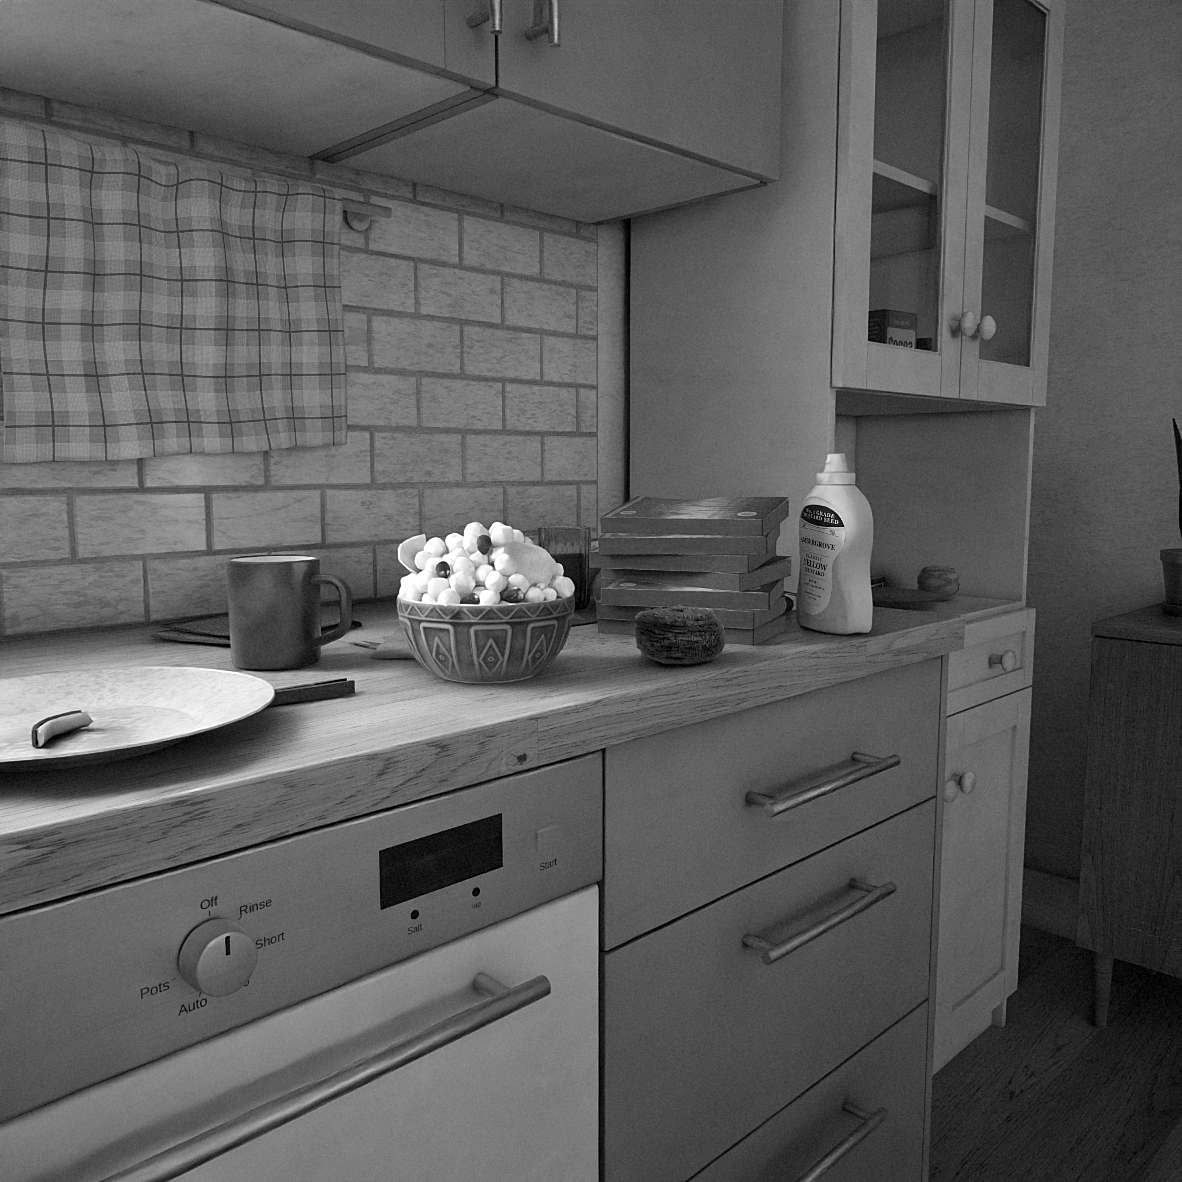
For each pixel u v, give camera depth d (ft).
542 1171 2.670
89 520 3.616
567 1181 2.741
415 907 2.293
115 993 1.836
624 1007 2.849
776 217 4.700
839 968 3.666
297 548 4.202
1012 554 6.272
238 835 1.933
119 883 1.831
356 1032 2.224
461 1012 2.277
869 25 4.456
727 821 3.119
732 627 3.370
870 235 4.597
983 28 5.188
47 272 3.250
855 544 3.511
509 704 2.540
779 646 3.353
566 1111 2.716
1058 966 7.381
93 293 3.352
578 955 2.700
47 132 3.250
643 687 2.734
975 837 5.962
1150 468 7.193
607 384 5.403
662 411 5.278
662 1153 3.024
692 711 2.867
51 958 1.754
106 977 1.822
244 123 3.679
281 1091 2.105
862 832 3.710
